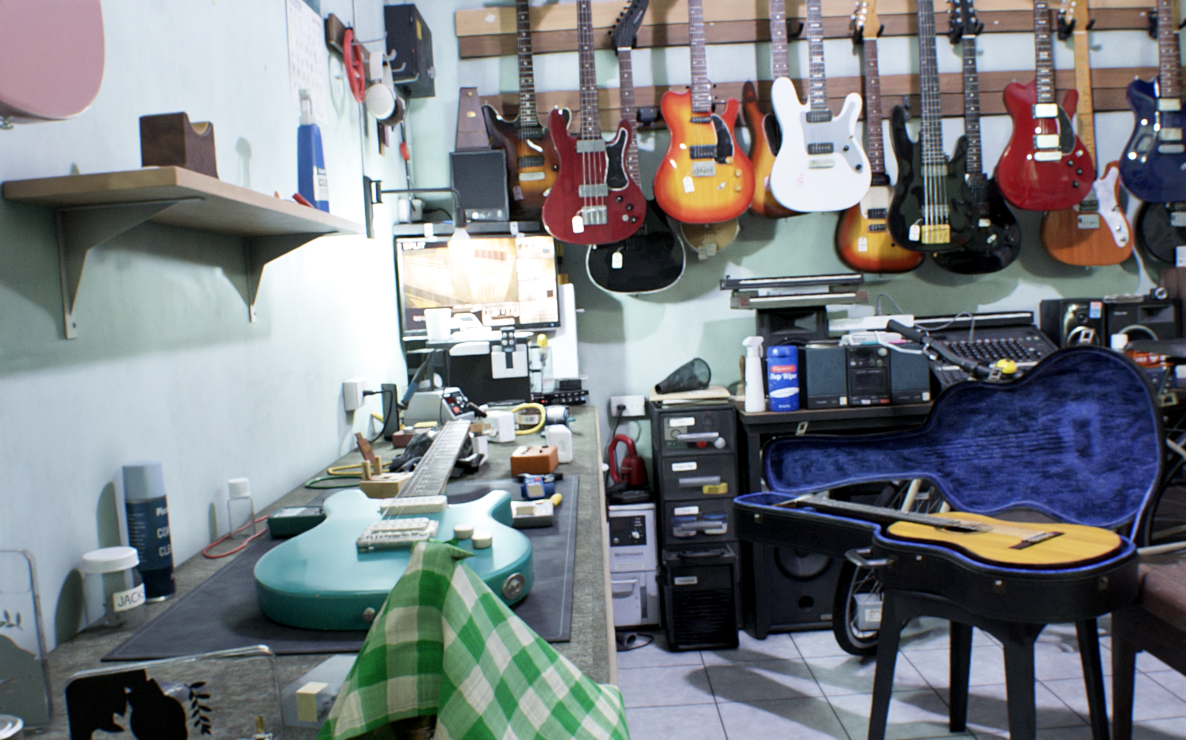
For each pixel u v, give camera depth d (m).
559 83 3.639
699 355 3.723
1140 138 3.344
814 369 3.233
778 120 3.372
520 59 3.513
